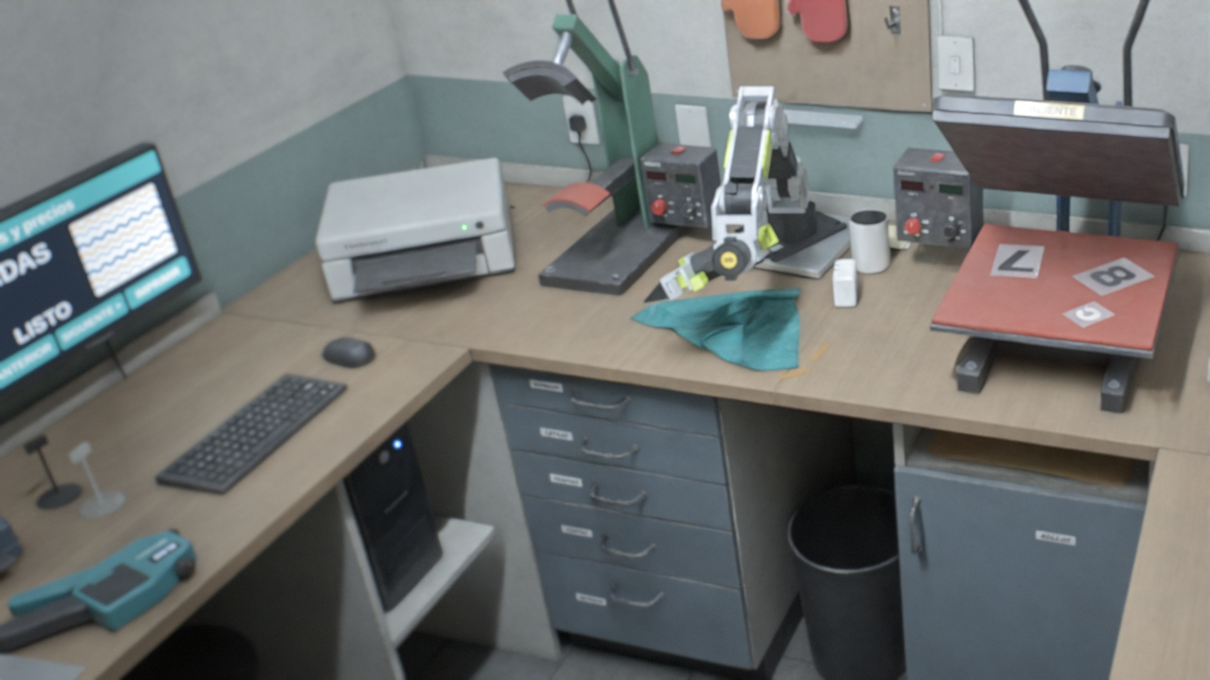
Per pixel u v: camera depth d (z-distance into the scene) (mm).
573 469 2497
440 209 2577
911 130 2685
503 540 2660
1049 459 2236
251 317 2507
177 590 1805
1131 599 1715
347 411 2196
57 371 2213
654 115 2700
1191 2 2386
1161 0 2401
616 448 2435
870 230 2522
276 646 2387
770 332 2374
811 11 2564
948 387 2191
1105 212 2638
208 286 2509
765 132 2277
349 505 2154
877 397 2172
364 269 2490
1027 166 2183
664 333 2391
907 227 2485
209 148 2479
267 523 1931
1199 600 1709
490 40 2898
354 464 2098
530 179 3029
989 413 2117
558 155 2991
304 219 2739
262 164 2611
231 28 2502
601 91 2611
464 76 2967
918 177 2448
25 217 2035
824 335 2362
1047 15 2481
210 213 2496
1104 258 2300
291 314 2512
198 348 2408
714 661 2636
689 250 2695
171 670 2067
